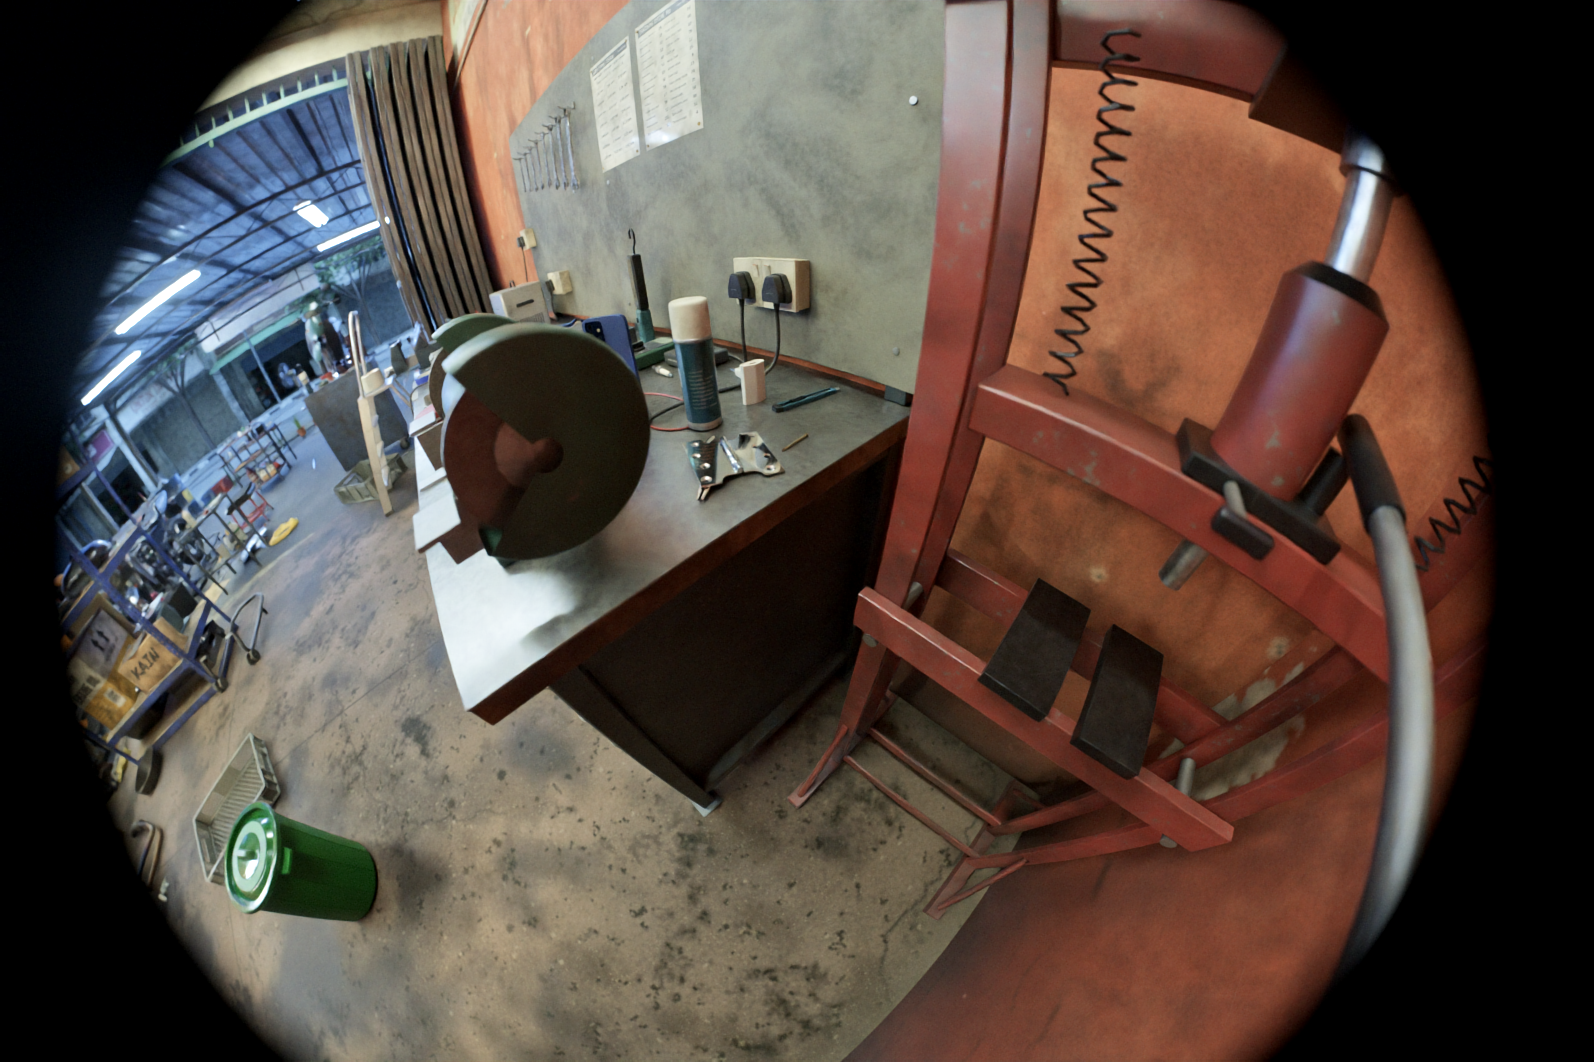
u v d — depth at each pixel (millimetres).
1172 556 227
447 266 1607
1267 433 124
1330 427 90
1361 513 73
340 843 574
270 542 1851
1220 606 356
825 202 452
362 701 1057
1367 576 97
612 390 275
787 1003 550
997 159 145
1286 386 105
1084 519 482
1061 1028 197
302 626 1295
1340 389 77
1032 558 584
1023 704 326
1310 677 165
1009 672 346
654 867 801
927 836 836
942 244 202
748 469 457
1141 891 290
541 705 1133
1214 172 149
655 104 491
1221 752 263
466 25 627
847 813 903
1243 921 122
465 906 639
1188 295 245
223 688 895
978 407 266
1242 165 123
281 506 2309
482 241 1924
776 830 879
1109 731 284
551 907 689
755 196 516
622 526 404
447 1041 328
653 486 453
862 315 533
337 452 2173
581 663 356
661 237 723
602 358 255
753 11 278
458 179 1339
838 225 464
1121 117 179
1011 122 171
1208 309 235
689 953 641
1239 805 183
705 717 707
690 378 486
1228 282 203
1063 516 507
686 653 552
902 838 840
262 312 2692
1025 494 540
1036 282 367
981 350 311
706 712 699
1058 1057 158
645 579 350
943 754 998
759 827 886
